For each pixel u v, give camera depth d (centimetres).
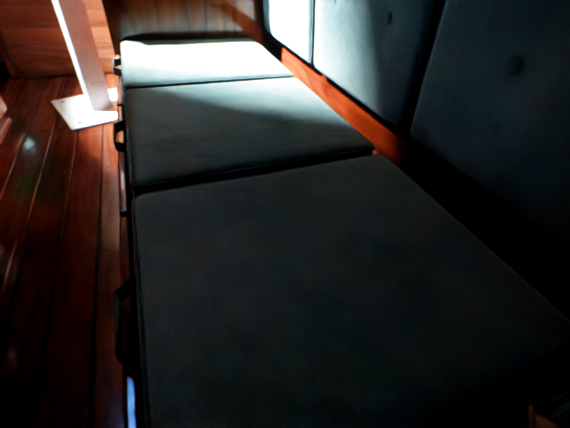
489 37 46.5
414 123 66.3
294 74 125.5
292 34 109.5
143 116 74.6
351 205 55.2
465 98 53.1
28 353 74.0
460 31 50.6
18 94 175.4
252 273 43.2
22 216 106.6
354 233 50.1
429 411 31.8
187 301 39.0
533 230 49.3
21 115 158.1
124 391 35.9
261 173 61.6
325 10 85.6
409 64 62.8
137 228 48.3
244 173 62.7
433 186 70.7
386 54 67.9
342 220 52.3
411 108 68.0
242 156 64.3
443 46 54.3
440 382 33.8
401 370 34.4
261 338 36.3
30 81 189.7
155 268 42.4
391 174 63.1
